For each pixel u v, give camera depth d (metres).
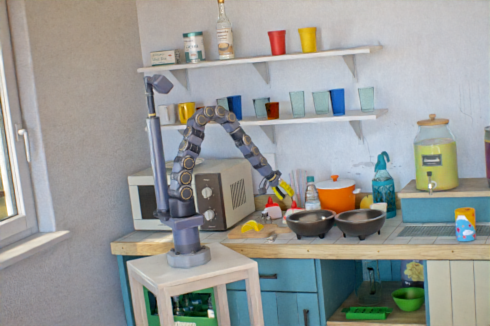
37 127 3.427
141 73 4.164
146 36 4.144
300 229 3.408
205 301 4.016
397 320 3.357
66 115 3.592
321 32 3.782
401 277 3.726
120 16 4.002
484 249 3.079
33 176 3.485
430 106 3.647
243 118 3.915
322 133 3.874
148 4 4.105
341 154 3.856
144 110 4.181
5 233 3.296
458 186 3.489
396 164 3.760
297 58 3.620
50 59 3.498
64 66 3.587
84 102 3.716
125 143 4.013
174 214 3.154
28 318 3.305
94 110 3.785
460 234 3.151
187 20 4.037
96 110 3.800
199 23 4.015
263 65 3.885
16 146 3.378
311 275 3.397
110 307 3.843
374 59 3.708
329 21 3.756
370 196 3.738
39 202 3.499
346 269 3.702
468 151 3.617
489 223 3.364
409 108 3.687
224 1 3.941
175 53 3.950
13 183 3.407
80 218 3.660
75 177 3.638
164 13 4.080
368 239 3.348
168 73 4.134
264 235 3.550
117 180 3.939
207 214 3.674
